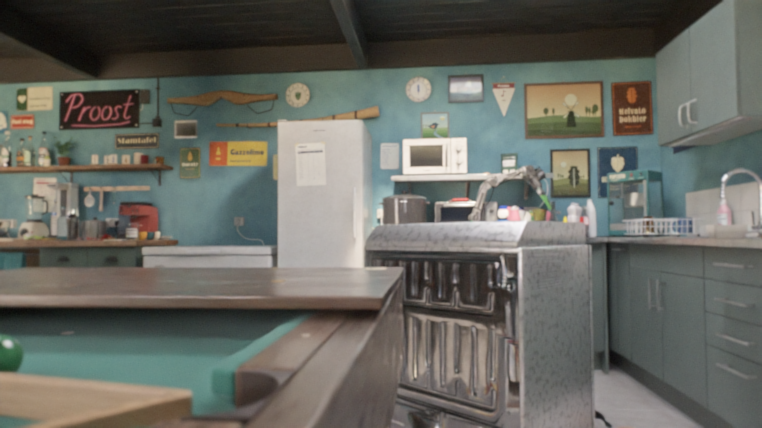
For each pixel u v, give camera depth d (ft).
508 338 5.354
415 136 12.931
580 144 12.509
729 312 6.455
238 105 13.439
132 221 12.965
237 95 13.278
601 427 7.592
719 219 9.311
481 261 5.571
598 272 10.535
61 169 13.246
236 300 2.148
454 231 5.945
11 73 13.962
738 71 7.601
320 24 11.863
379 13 11.303
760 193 8.222
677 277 7.794
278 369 1.326
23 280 2.987
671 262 7.982
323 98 13.210
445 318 5.907
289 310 3.201
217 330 2.538
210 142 13.462
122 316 3.008
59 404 1.276
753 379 5.991
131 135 13.696
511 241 5.287
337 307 2.104
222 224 13.370
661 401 8.748
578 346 6.197
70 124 13.836
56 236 12.951
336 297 2.108
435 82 12.927
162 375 1.722
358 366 1.473
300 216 11.018
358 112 12.743
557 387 5.723
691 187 10.864
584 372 6.310
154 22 11.691
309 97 13.250
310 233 10.982
